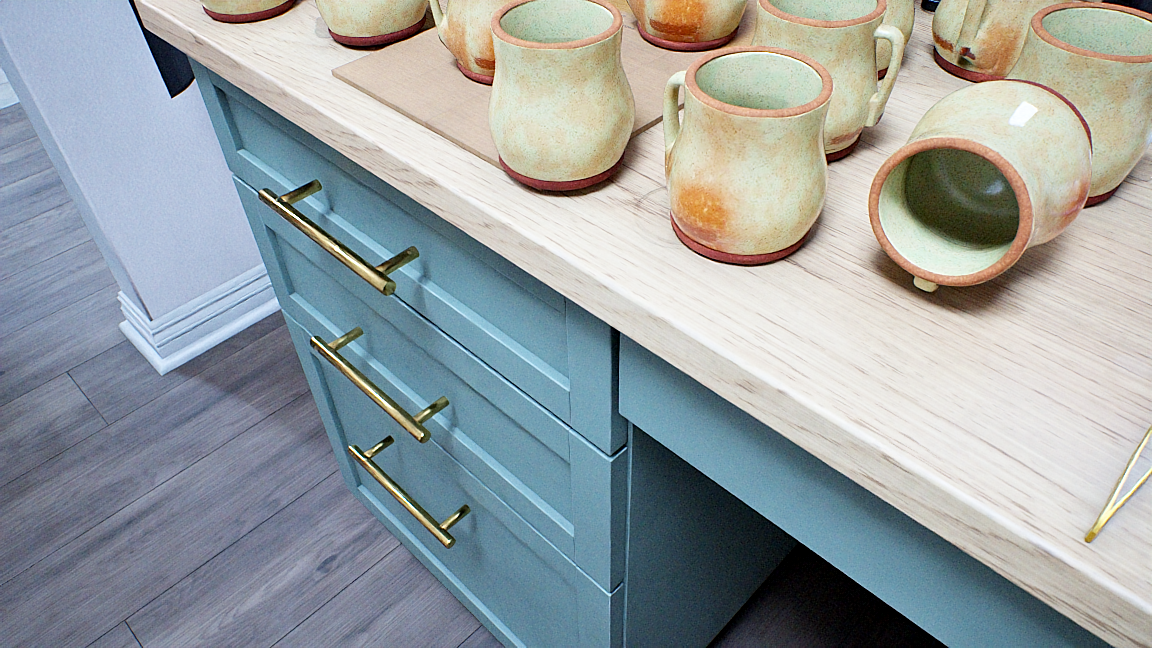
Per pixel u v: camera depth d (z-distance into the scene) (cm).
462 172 47.9
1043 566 29.9
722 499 76.4
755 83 41.0
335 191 67.0
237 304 154.4
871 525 39.1
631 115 45.0
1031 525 30.0
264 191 65.0
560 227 43.8
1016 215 40.2
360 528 123.3
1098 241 41.8
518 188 46.6
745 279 40.4
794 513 43.1
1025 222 32.9
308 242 75.8
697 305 39.1
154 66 124.4
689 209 39.4
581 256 42.0
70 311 160.7
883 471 33.3
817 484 40.4
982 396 34.5
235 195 144.5
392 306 69.0
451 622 112.2
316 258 76.5
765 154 36.8
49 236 178.8
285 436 136.6
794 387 35.2
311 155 66.7
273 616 113.5
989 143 32.9
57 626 113.3
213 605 114.9
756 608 112.5
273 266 87.6
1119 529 29.8
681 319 38.4
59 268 170.6
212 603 115.1
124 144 126.6
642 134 50.5
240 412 140.6
